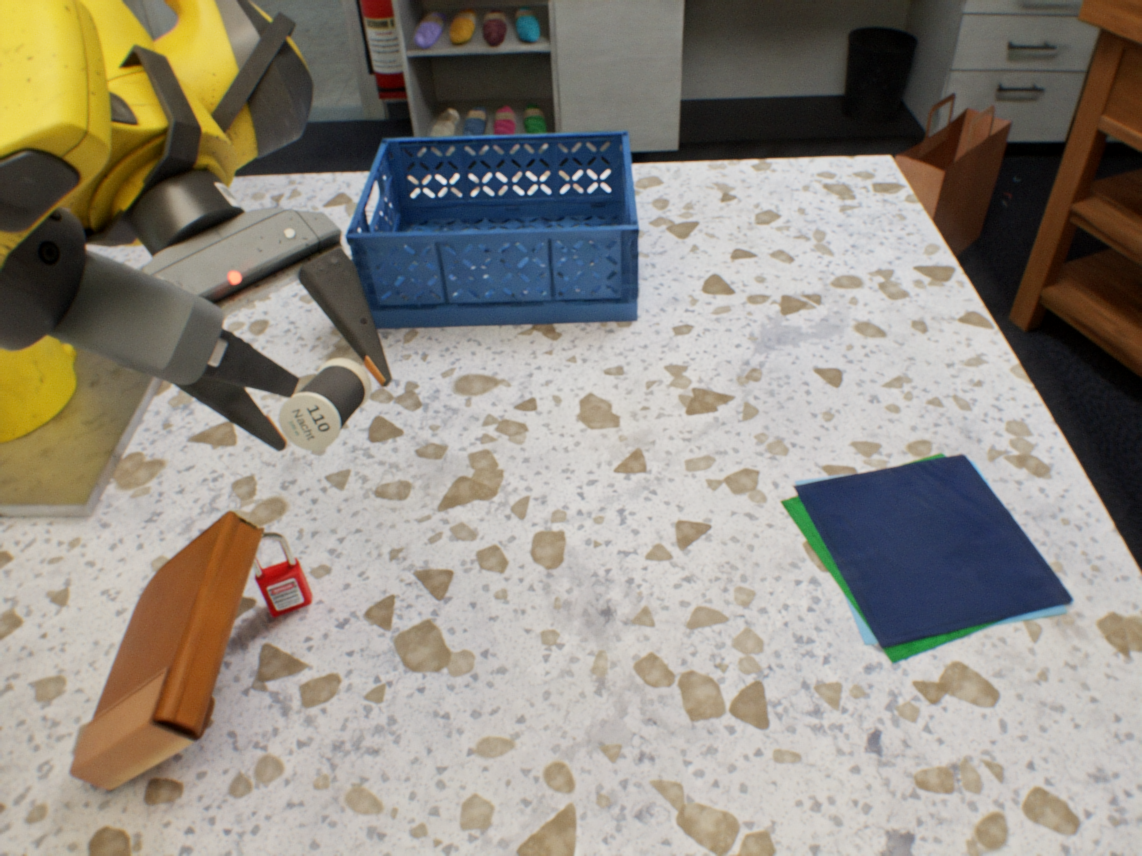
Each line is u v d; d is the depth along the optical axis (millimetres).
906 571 737
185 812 596
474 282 986
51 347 911
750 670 673
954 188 2356
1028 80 2868
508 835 583
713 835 580
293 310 1061
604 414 902
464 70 3292
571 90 2874
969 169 2377
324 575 754
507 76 3311
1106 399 2120
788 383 932
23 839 582
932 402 903
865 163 1318
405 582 746
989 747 618
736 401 912
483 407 916
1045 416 882
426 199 1190
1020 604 707
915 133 3083
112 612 728
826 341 986
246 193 1298
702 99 3358
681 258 1129
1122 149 3117
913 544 758
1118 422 2056
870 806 590
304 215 467
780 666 675
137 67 437
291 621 718
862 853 566
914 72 3167
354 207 1256
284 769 621
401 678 676
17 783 612
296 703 661
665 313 1037
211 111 532
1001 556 745
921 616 702
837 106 3276
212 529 648
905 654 678
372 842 581
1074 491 803
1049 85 2879
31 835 584
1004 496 802
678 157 3116
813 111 3246
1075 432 2035
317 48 4194
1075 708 637
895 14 3184
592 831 584
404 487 831
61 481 823
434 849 577
